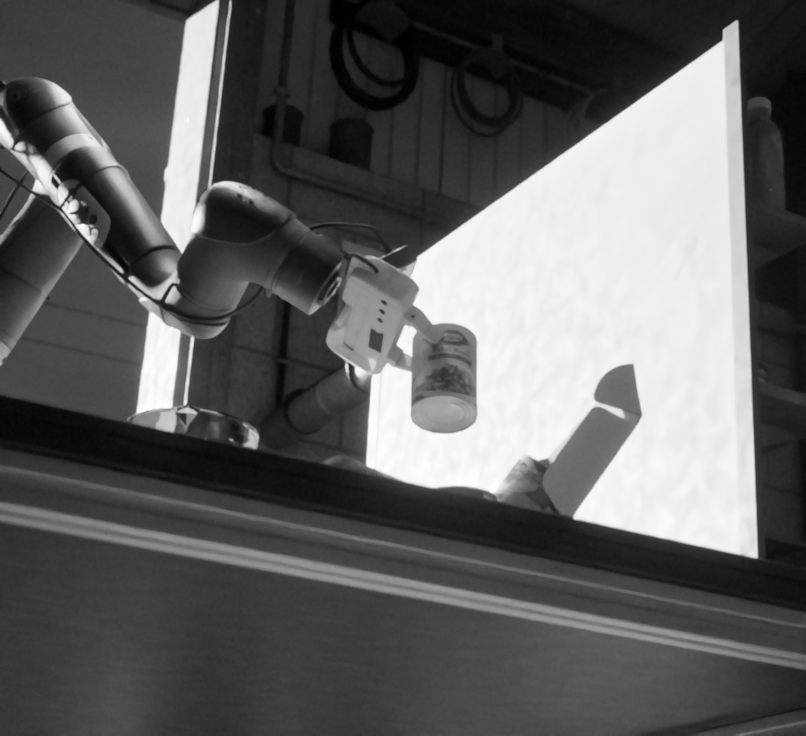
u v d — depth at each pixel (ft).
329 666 5.797
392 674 5.870
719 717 6.312
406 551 4.177
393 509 4.135
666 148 9.502
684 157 9.317
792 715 6.117
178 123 15.645
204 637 5.464
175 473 3.876
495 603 4.329
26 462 3.741
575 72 18.331
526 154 17.787
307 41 16.705
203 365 13.804
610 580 4.430
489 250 11.096
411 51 16.968
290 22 15.727
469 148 17.405
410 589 4.218
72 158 6.523
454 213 16.130
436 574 4.171
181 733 7.304
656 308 9.195
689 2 18.777
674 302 9.057
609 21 18.914
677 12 18.888
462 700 6.256
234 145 14.709
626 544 4.596
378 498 4.124
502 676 5.806
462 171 17.226
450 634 5.241
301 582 4.726
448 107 17.417
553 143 18.054
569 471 5.283
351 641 5.408
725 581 4.582
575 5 18.668
